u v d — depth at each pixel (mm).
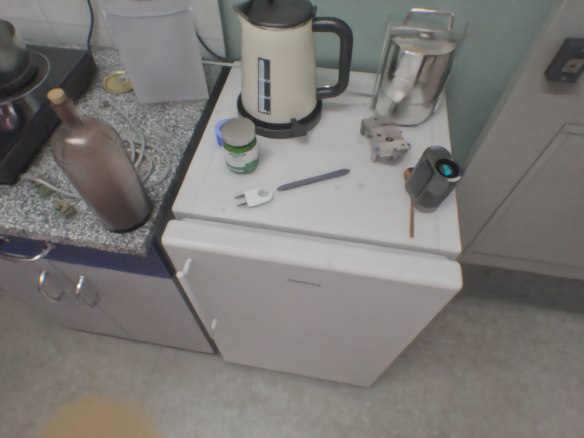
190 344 1209
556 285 1302
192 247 629
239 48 914
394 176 708
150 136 764
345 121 794
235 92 845
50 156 730
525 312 1441
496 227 1100
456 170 604
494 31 785
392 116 767
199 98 829
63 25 913
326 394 1273
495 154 880
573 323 1419
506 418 1236
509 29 777
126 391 1273
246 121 659
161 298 891
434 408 1251
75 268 824
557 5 625
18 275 930
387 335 811
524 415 1242
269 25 602
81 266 808
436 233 637
